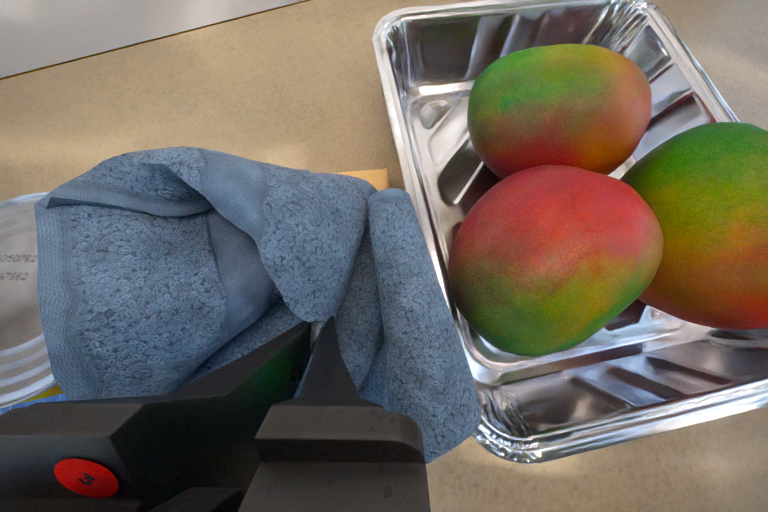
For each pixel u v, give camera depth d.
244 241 0.114
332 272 0.112
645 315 0.191
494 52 0.231
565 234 0.114
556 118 0.145
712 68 0.269
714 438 0.172
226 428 0.066
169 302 0.089
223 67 0.248
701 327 0.190
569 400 0.147
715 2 0.299
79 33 0.230
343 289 0.121
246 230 0.091
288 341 0.095
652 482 0.164
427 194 0.216
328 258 0.109
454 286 0.144
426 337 0.100
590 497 0.160
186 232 0.101
